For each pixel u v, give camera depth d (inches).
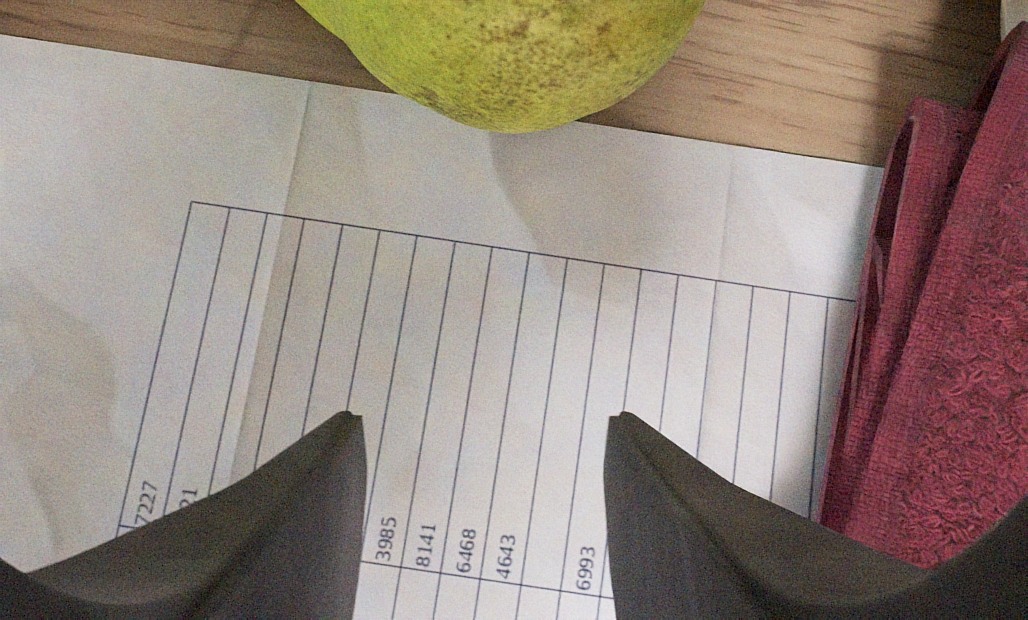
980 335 8.49
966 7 10.40
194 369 9.31
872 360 8.80
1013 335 8.44
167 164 9.70
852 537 8.33
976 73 10.25
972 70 10.26
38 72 9.84
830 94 10.14
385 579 9.00
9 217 9.53
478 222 9.70
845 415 9.13
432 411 9.32
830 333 9.61
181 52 9.97
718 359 9.52
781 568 3.34
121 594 2.90
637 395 9.42
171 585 3.06
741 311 9.62
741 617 3.22
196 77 9.89
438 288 9.55
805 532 3.74
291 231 9.61
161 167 9.69
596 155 9.88
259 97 9.87
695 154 9.93
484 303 9.54
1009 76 8.85
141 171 9.68
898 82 10.20
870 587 3.07
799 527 3.79
